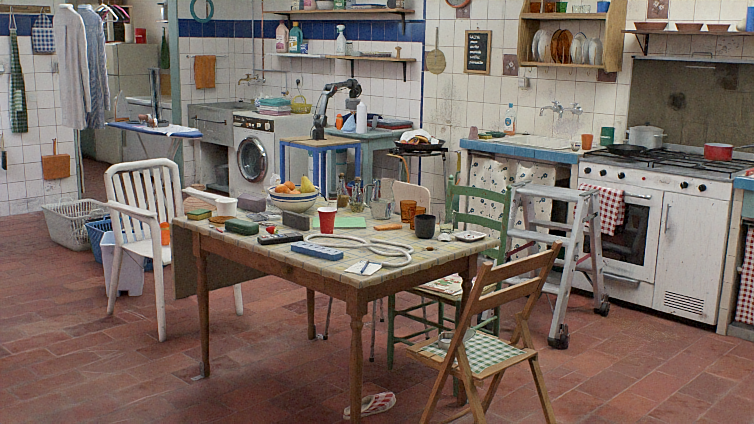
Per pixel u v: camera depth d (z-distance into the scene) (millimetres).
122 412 3140
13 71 6210
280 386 3405
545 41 5058
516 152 4816
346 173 6636
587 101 5069
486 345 2812
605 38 4655
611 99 4945
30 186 6510
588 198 3932
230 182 7203
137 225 4183
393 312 3520
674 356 3805
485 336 2897
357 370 2712
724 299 4047
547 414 2769
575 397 3350
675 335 4074
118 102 5785
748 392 3418
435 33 5871
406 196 3868
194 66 7421
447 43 5825
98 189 7551
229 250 3166
